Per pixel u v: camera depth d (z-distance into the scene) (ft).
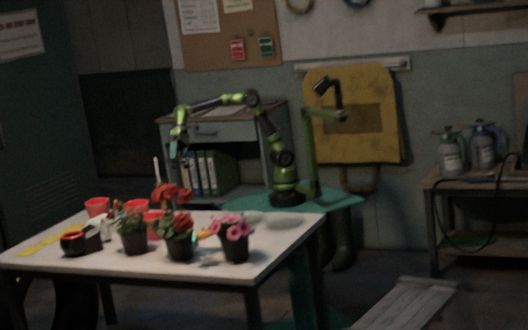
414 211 15.471
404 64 14.502
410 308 7.719
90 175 18.903
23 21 16.990
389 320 7.531
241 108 15.656
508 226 14.732
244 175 16.873
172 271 8.967
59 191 17.943
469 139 14.581
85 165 18.746
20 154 16.910
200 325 13.708
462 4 13.709
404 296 8.001
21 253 10.324
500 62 13.941
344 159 15.462
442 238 14.591
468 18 13.963
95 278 9.643
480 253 13.836
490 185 13.239
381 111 14.871
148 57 23.281
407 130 15.055
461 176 13.905
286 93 15.950
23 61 16.997
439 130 14.781
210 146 16.288
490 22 13.819
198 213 10.998
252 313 8.717
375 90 14.804
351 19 14.908
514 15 13.612
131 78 23.765
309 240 10.083
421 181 13.939
